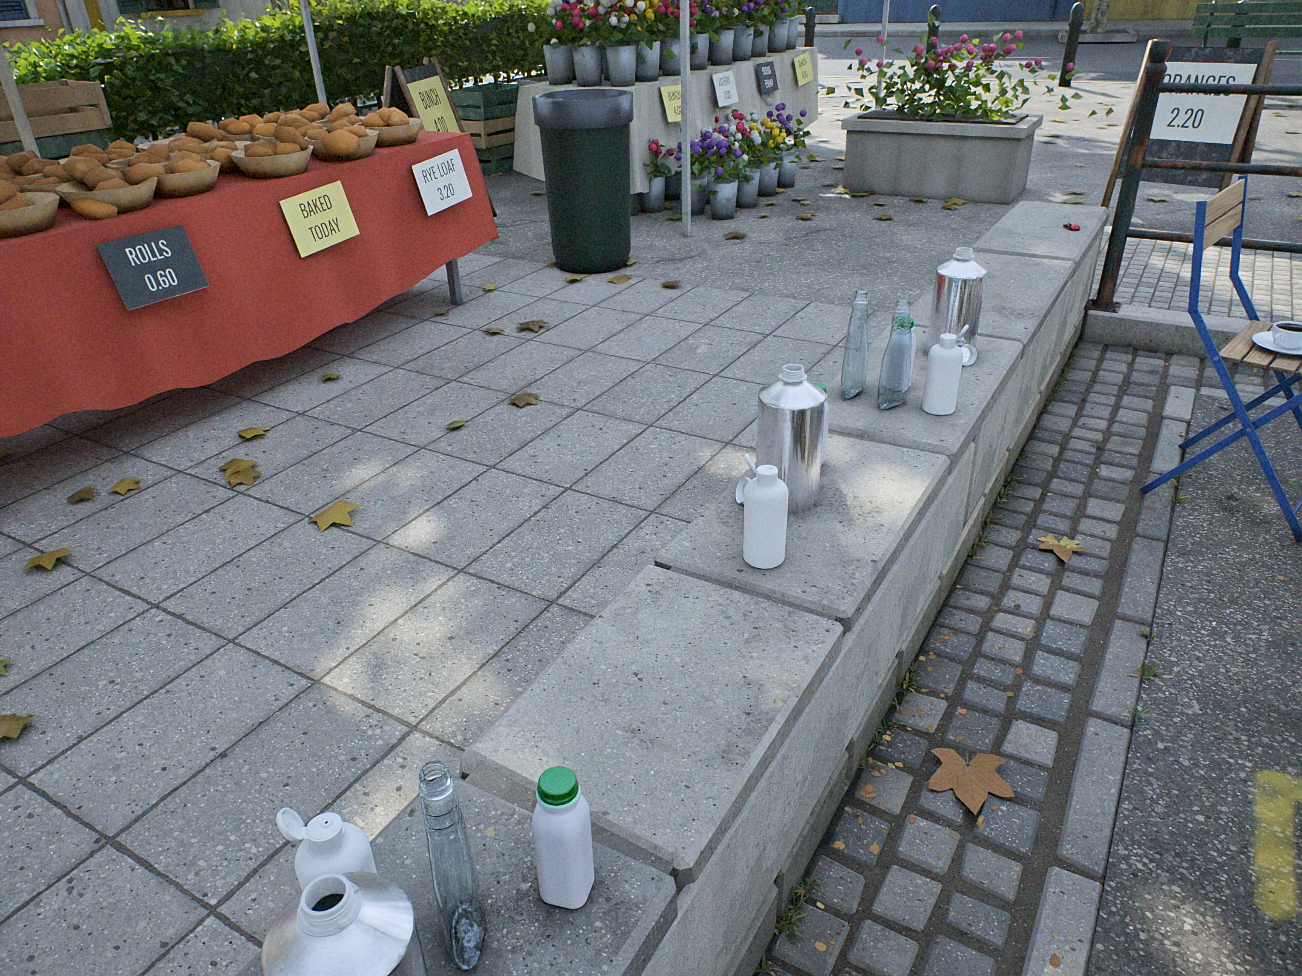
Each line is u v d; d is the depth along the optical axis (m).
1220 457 2.835
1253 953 1.440
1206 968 1.422
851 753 1.724
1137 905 1.520
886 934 1.492
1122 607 2.208
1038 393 3.051
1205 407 3.146
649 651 1.364
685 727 1.225
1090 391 3.312
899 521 1.652
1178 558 2.376
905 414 2.030
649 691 1.289
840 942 1.486
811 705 1.377
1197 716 1.887
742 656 1.347
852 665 1.551
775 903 1.444
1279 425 3.009
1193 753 1.801
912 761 1.811
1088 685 1.989
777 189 6.324
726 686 1.292
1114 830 1.650
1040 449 2.926
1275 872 1.564
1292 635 2.096
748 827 1.233
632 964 0.955
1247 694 1.937
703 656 1.350
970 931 1.495
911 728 1.897
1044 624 2.166
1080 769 1.778
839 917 1.529
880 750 1.839
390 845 1.072
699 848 1.065
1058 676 2.008
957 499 2.089
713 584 1.506
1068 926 1.492
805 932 1.499
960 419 1.998
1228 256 4.260
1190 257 4.268
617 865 1.037
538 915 0.985
